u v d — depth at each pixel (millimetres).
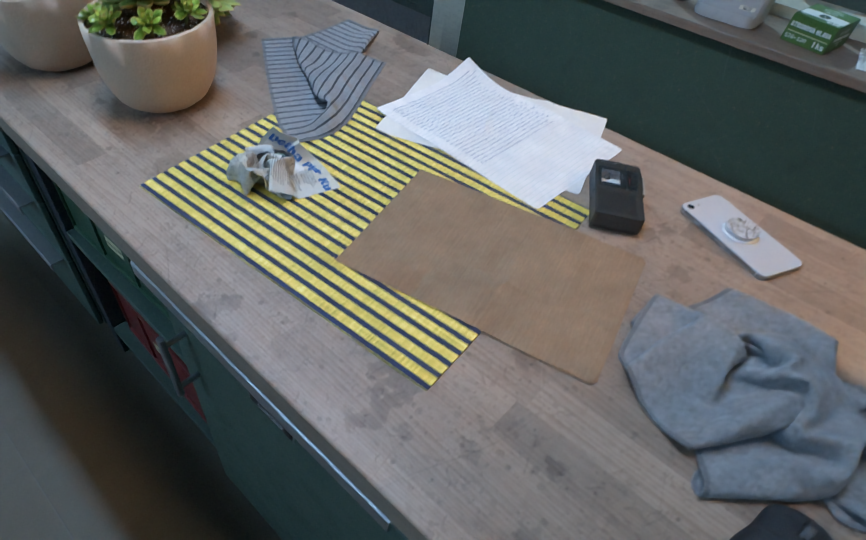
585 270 643
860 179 1636
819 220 1767
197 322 609
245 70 920
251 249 647
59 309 1746
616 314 600
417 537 462
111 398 1549
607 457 494
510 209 704
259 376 546
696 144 1916
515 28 2175
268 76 907
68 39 843
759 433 491
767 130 1741
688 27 1723
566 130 831
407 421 512
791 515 438
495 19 2216
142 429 1491
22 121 806
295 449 724
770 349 533
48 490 1376
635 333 577
